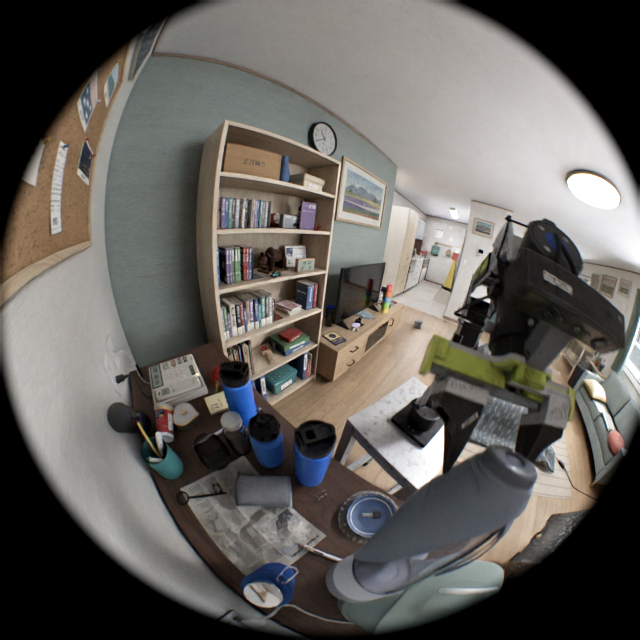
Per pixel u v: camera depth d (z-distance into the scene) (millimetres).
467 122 768
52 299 98
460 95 524
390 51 357
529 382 90
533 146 558
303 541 213
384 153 1880
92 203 265
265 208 919
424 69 425
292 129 991
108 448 140
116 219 488
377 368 2025
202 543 141
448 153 1389
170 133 496
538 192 1122
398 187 3390
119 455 164
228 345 936
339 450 601
